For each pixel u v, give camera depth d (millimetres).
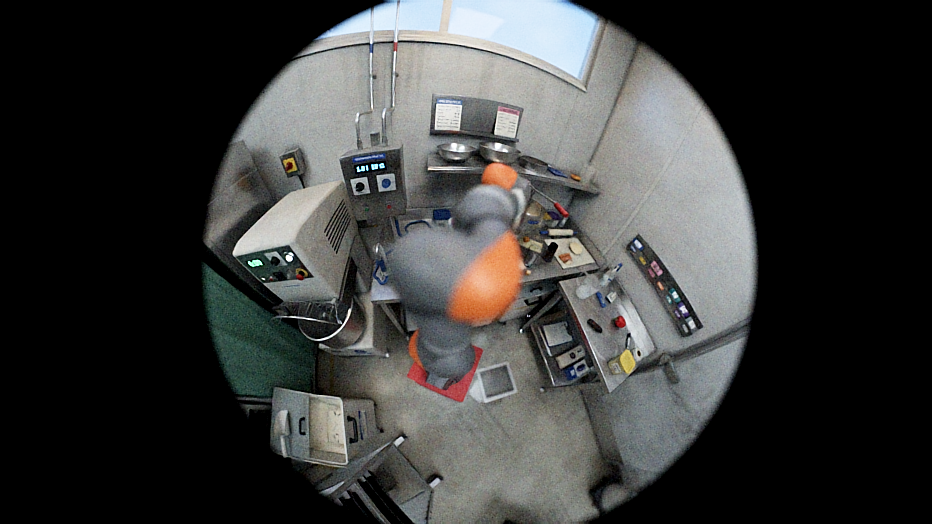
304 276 518
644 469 401
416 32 330
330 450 425
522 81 632
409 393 1173
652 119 527
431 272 214
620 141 828
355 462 552
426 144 862
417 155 902
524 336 1711
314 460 297
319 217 563
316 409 560
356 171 554
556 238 1414
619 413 833
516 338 1686
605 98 695
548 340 1401
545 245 1332
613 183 1015
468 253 226
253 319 452
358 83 440
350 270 881
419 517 295
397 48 365
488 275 221
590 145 1039
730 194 256
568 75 603
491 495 634
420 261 217
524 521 440
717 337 340
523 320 1833
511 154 809
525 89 676
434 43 391
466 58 490
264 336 508
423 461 789
